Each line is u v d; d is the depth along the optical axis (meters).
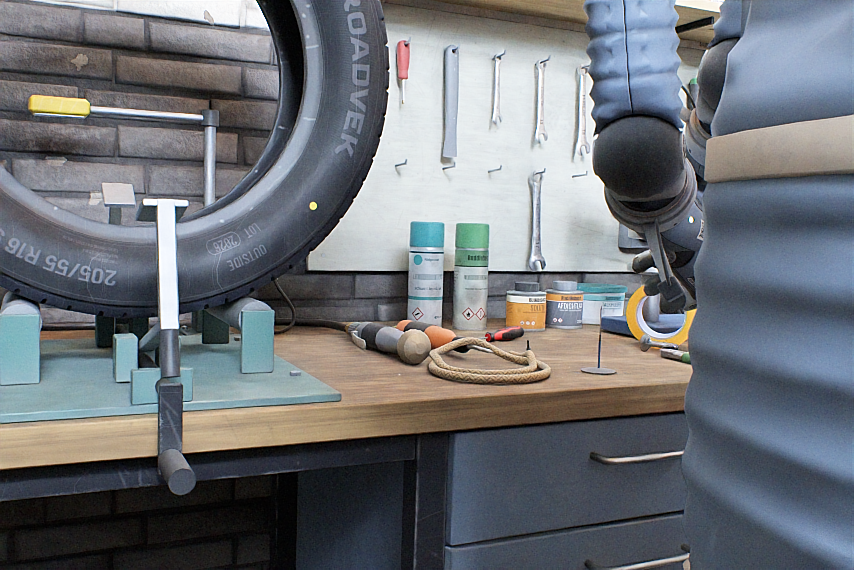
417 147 1.681
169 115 1.353
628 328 1.541
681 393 1.114
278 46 1.187
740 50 0.373
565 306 1.637
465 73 1.714
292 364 1.152
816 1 0.338
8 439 0.775
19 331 0.909
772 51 0.351
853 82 0.298
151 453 0.830
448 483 1.011
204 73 1.514
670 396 1.106
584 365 1.218
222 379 0.980
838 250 0.307
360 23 1.075
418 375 1.099
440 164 1.706
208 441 0.853
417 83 1.671
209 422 0.852
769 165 0.335
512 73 1.760
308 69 1.084
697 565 0.436
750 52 0.366
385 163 1.655
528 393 1.013
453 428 0.972
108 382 0.943
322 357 1.218
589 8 0.745
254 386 0.945
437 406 0.961
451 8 1.709
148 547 1.541
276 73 1.569
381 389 1.000
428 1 1.687
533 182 1.775
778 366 0.333
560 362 1.238
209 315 1.241
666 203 0.811
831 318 0.310
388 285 1.697
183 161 1.513
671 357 1.292
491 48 1.735
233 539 1.604
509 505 1.036
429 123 1.689
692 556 0.451
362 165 1.101
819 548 0.319
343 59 1.076
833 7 0.330
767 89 0.342
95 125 1.447
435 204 1.708
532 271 1.845
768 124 0.339
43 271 0.940
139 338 1.199
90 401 0.846
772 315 0.341
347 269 1.638
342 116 1.077
